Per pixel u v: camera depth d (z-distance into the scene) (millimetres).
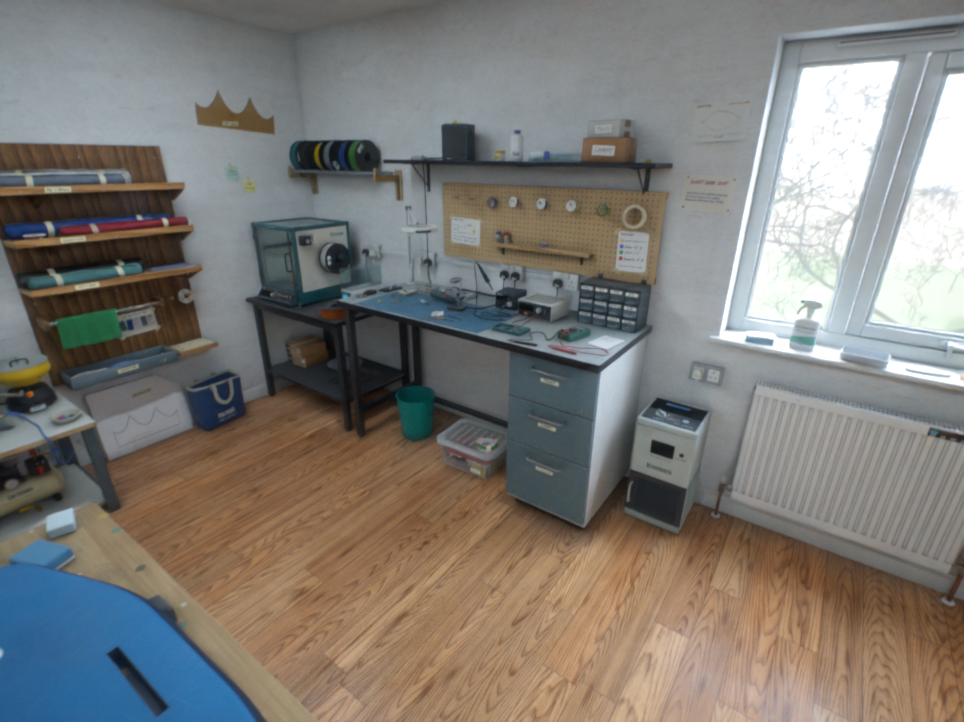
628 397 2406
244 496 2585
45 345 2562
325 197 3558
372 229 3377
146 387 2984
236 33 2973
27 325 2495
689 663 1750
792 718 1580
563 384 2099
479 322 2430
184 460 2884
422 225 2692
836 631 1874
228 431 3192
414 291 2905
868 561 2177
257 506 2512
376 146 3128
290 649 1786
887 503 1998
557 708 1603
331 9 2704
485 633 1853
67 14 2355
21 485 2309
